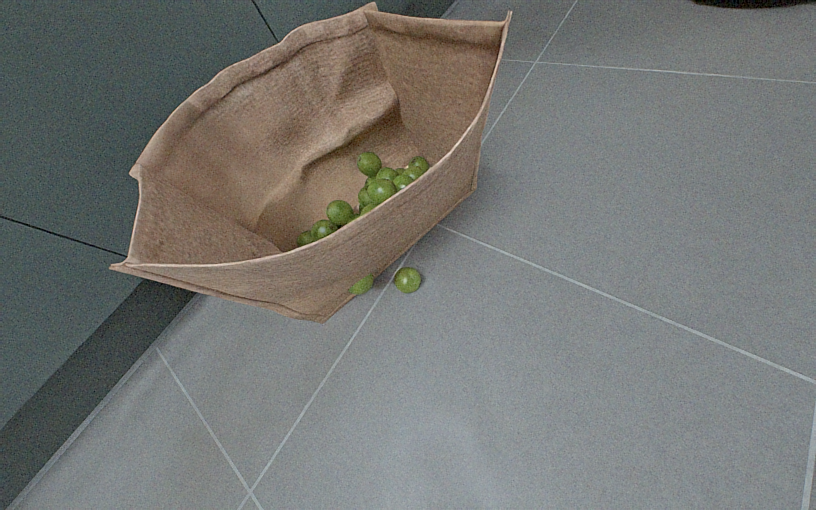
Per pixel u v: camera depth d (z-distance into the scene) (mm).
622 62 607
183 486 432
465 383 395
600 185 483
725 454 297
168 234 240
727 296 361
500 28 219
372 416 407
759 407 307
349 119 457
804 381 307
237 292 264
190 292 595
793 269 356
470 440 362
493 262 469
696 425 313
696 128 485
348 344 470
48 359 403
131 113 367
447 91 334
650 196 450
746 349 332
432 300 467
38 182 327
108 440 506
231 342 536
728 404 314
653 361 350
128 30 335
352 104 439
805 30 520
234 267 184
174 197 300
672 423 319
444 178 238
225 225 370
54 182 337
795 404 300
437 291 472
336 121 455
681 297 374
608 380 353
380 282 510
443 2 883
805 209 384
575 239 450
